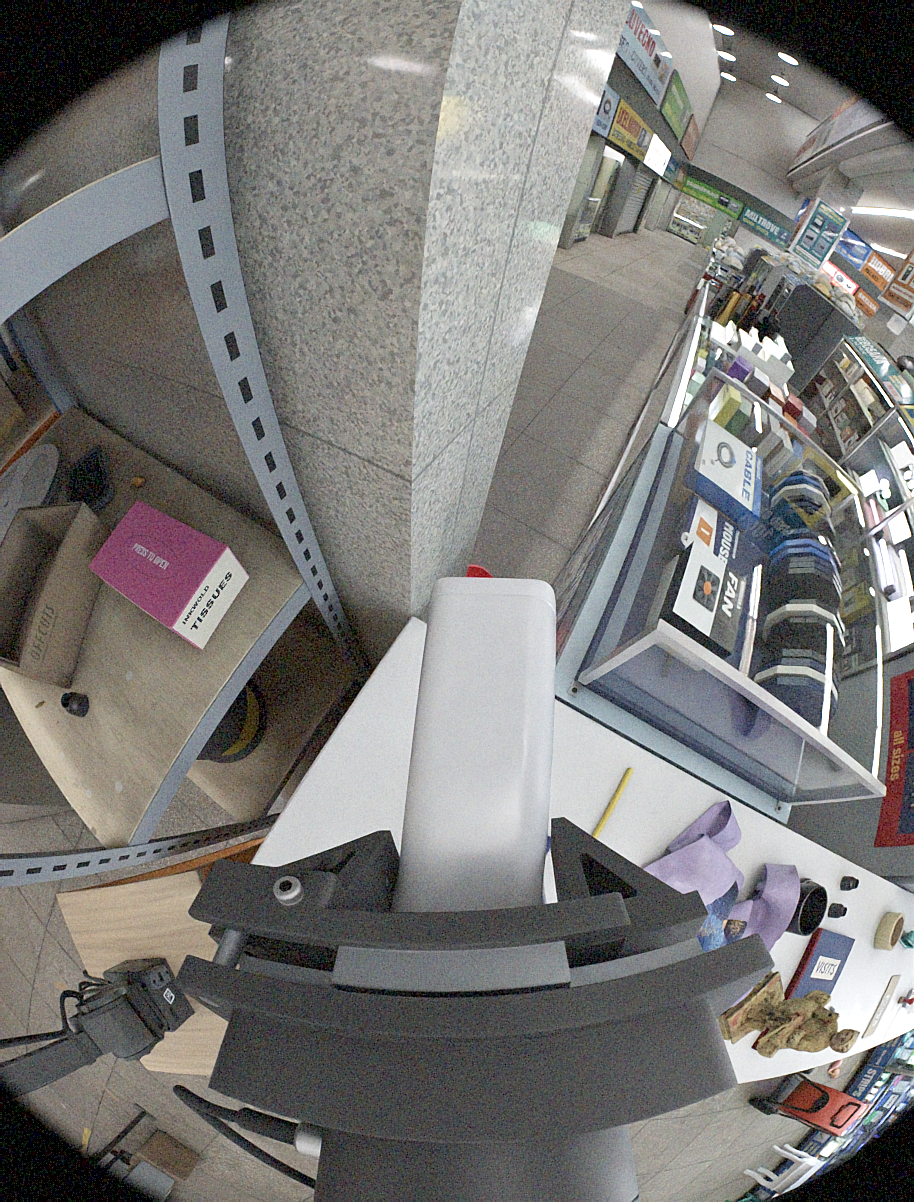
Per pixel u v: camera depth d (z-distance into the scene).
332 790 0.414
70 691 0.348
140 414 0.433
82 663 0.366
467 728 0.109
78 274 0.180
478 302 0.197
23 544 0.348
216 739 0.656
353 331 0.183
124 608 0.405
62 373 0.467
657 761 0.477
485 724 0.109
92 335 0.289
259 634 0.424
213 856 0.800
